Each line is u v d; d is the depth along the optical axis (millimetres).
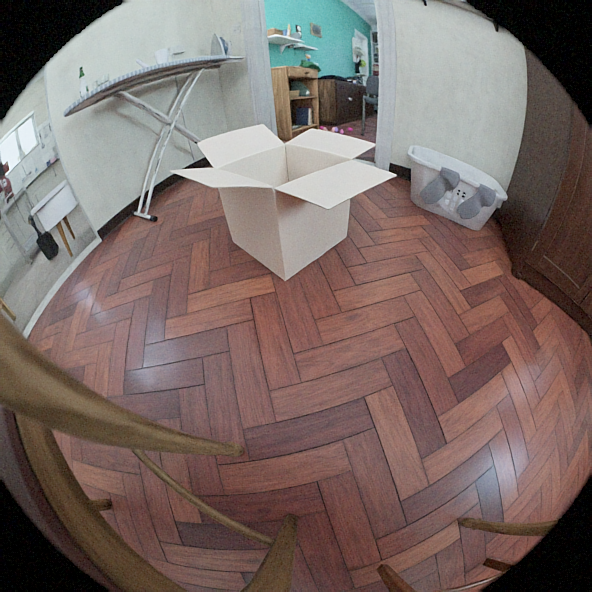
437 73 526
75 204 857
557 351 414
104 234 1022
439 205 870
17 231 1028
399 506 301
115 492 294
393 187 1083
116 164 880
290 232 579
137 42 342
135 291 723
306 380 511
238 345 576
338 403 472
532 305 561
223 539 268
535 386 379
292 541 185
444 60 425
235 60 824
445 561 141
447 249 761
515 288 621
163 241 897
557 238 384
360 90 2395
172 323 627
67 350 567
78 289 778
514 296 598
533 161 413
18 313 743
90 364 539
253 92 1122
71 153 556
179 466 380
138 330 617
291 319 615
